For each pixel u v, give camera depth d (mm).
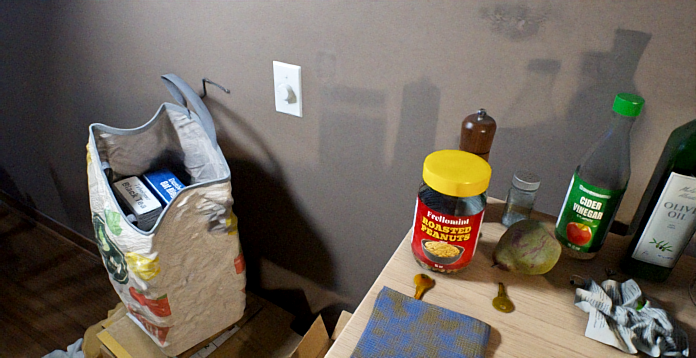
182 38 1063
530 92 723
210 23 998
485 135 632
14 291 1731
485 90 758
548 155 754
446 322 532
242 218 1271
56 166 1724
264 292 1389
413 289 589
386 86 848
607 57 644
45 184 1858
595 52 649
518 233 594
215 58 1039
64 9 1246
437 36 757
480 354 497
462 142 657
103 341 1108
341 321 1169
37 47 1408
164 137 1142
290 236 1200
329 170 1020
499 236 682
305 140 1015
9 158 1937
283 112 1004
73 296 1718
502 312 558
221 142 1165
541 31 674
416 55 791
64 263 1870
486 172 548
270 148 1084
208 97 1112
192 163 1147
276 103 1000
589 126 700
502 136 780
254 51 971
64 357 1470
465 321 530
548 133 738
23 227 2063
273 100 1008
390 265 626
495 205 749
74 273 1822
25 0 1324
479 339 511
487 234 685
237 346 1147
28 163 1852
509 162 795
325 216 1096
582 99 688
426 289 589
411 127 861
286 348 1159
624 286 568
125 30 1154
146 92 1227
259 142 1094
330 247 1139
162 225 894
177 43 1079
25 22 1379
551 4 650
